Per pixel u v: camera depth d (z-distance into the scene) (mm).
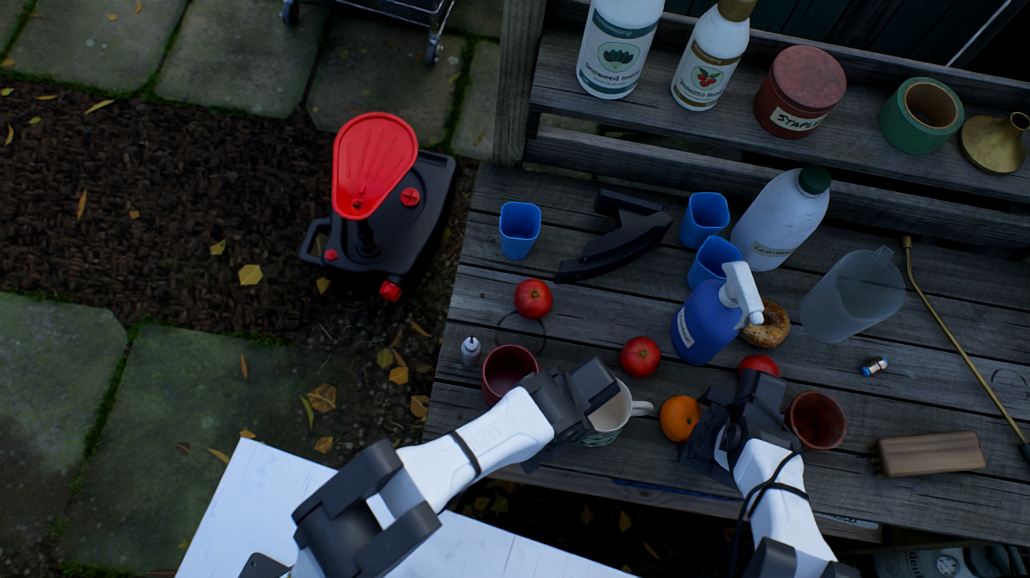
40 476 1746
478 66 2351
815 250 1277
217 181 2105
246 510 983
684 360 1164
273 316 1958
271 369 1902
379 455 617
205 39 2296
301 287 2001
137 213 2039
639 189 2225
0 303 1904
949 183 950
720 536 1840
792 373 1182
